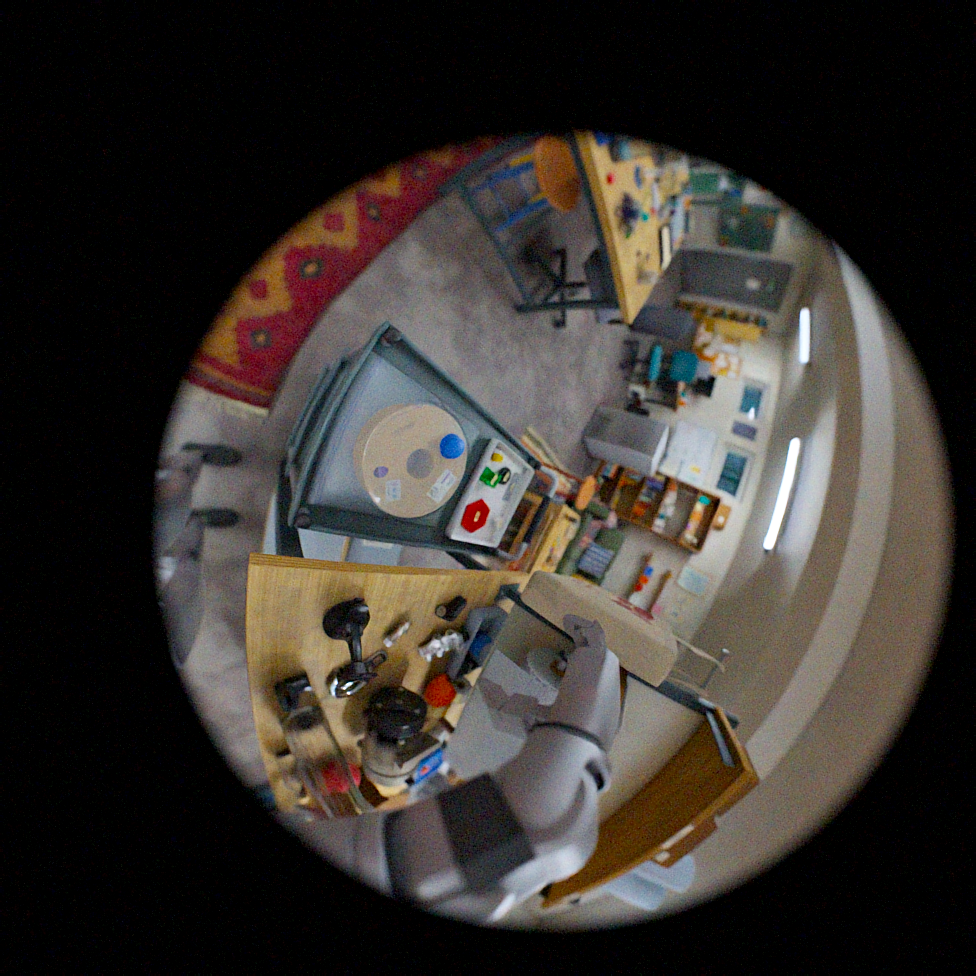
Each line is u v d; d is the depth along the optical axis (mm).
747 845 345
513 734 140
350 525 335
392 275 538
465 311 875
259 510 534
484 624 637
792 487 1576
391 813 56
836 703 461
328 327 484
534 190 623
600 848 328
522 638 651
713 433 2975
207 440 306
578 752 91
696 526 2899
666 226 611
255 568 145
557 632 596
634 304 801
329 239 295
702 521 2876
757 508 2397
